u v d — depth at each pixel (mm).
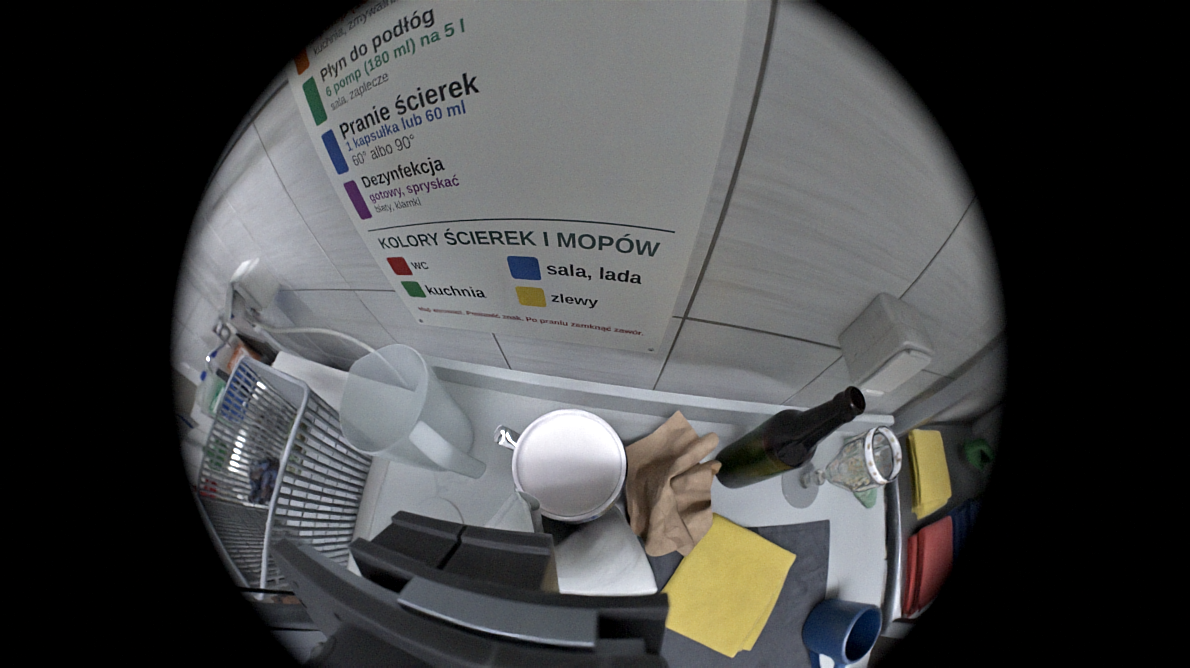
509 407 375
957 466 228
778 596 223
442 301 266
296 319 385
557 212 165
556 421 218
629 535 241
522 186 151
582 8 60
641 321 246
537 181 147
